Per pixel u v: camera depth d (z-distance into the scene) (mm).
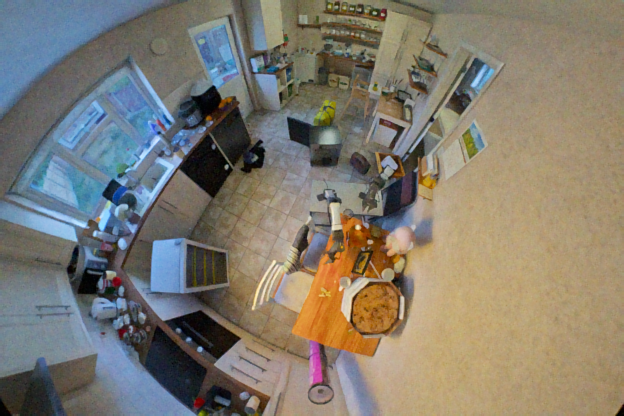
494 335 231
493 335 234
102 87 545
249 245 1900
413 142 2270
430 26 1484
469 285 460
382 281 901
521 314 180
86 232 668
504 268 322
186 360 600
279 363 1019
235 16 1361
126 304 632
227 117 1798
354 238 1030
